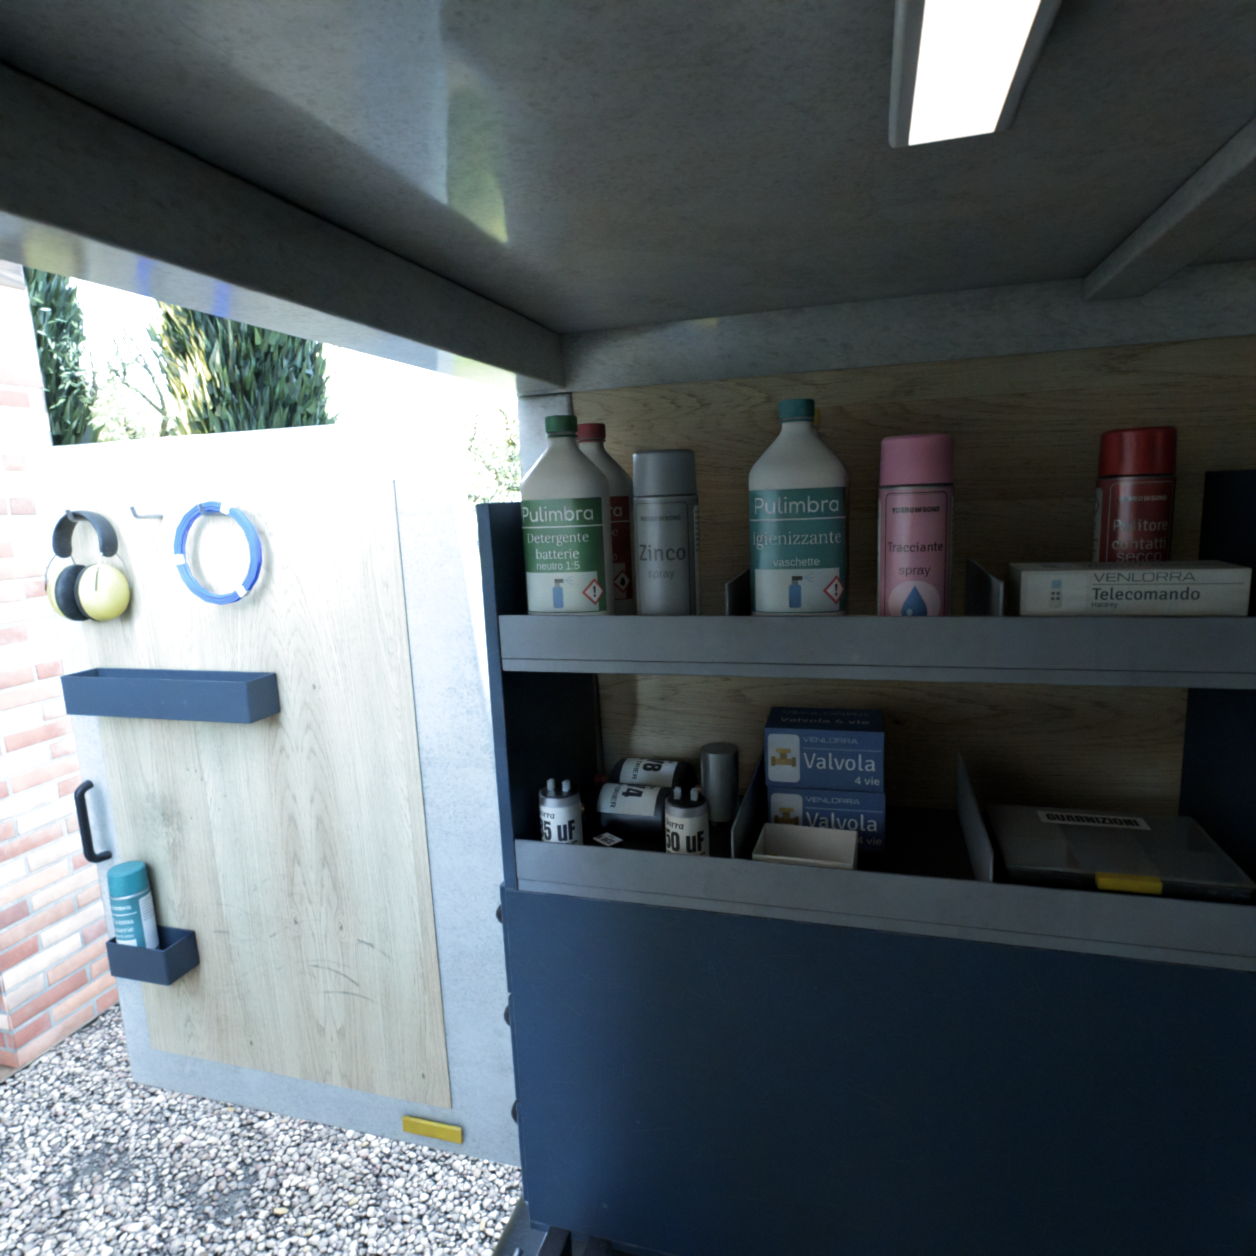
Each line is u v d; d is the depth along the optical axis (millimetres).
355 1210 1949
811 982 782
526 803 883
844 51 384
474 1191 1995
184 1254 1870
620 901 829
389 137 453
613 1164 889
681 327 970
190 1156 2143
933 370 921
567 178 522
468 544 1228
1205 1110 697
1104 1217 740
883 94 428
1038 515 932
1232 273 805
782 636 730
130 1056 1618
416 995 1374
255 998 1484
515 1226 1310
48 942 2597
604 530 803
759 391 981
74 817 2678
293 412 7213
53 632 2604
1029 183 566
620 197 559
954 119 379
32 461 1414
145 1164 2129
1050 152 514
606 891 830
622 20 351
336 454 1235
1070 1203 747
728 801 942
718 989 813
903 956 751
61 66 368
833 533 726
